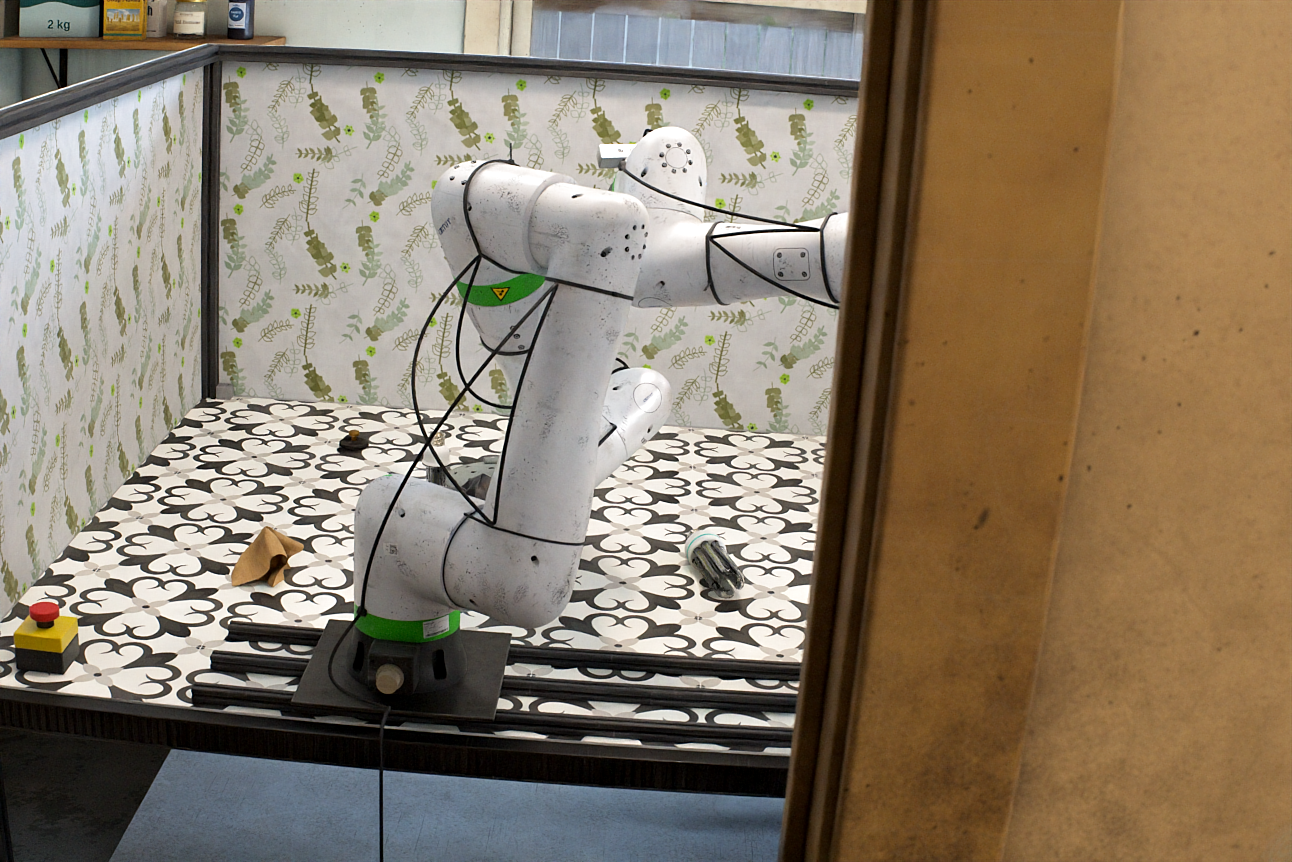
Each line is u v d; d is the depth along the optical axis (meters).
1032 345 0.743
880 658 0.790
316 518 2.652
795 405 3.224
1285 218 0.740
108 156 2.528
